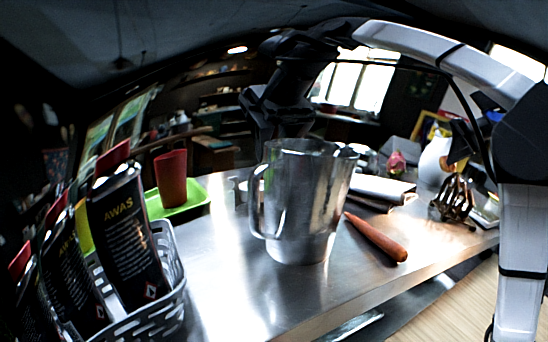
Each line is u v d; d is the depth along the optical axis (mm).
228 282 268
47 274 51
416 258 409
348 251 367
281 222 257
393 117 2344
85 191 1614
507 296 241
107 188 79
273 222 262
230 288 264
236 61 1936
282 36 82
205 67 1474
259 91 180
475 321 511
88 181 1543
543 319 632
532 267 205
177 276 201
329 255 348
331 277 318
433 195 731
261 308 258
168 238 218
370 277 340
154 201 345
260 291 273
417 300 1301
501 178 158
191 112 2699
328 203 247
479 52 63
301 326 265
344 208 467
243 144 3518
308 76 160
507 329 263
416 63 1532
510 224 188
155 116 1821
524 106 91
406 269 378
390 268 367
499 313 261
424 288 1389
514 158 133
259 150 264
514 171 141
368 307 363
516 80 74
